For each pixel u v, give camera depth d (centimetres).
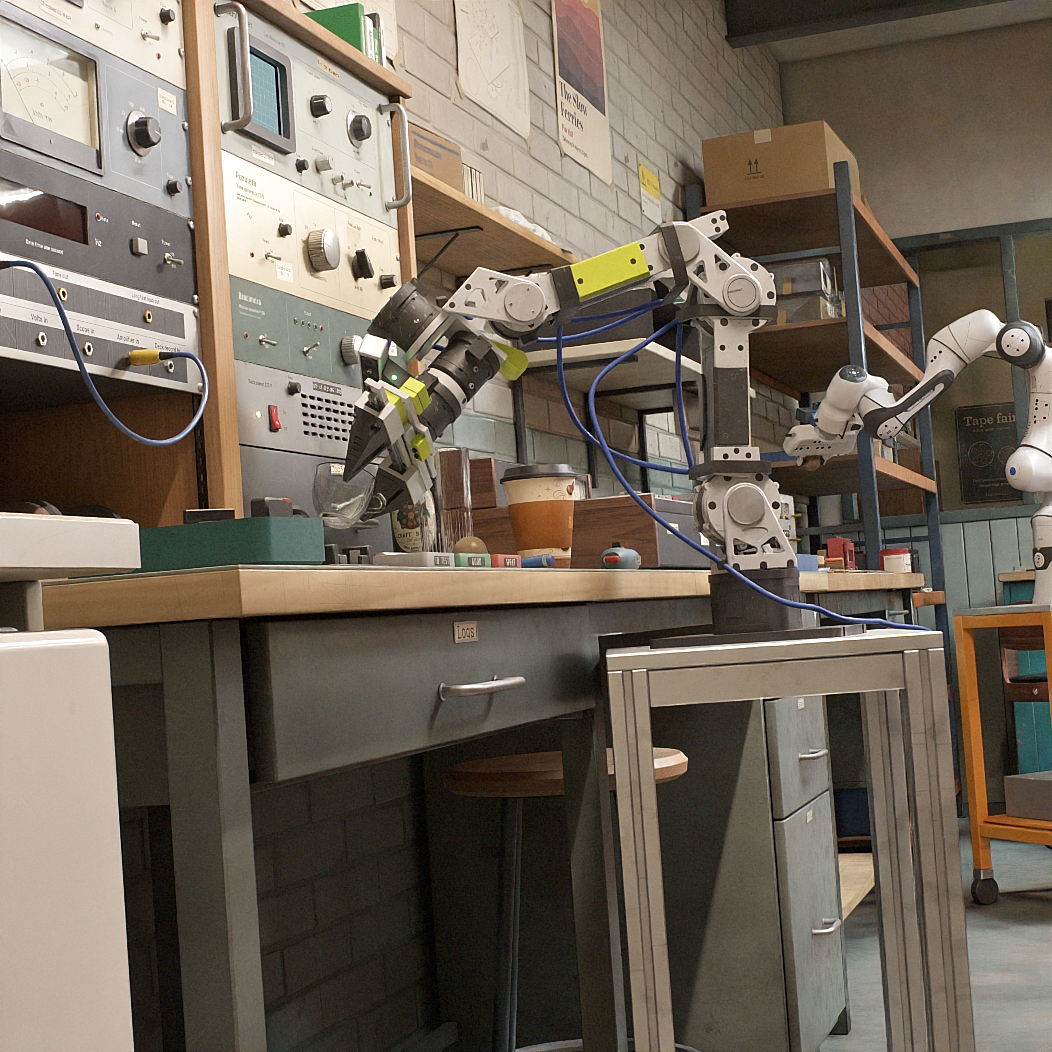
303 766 122.7
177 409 176.8
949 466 1058.6
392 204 223.1
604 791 191.3
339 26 249.9
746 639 183.9
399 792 284.9
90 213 158.5
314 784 256.6
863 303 849.2
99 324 158.4
